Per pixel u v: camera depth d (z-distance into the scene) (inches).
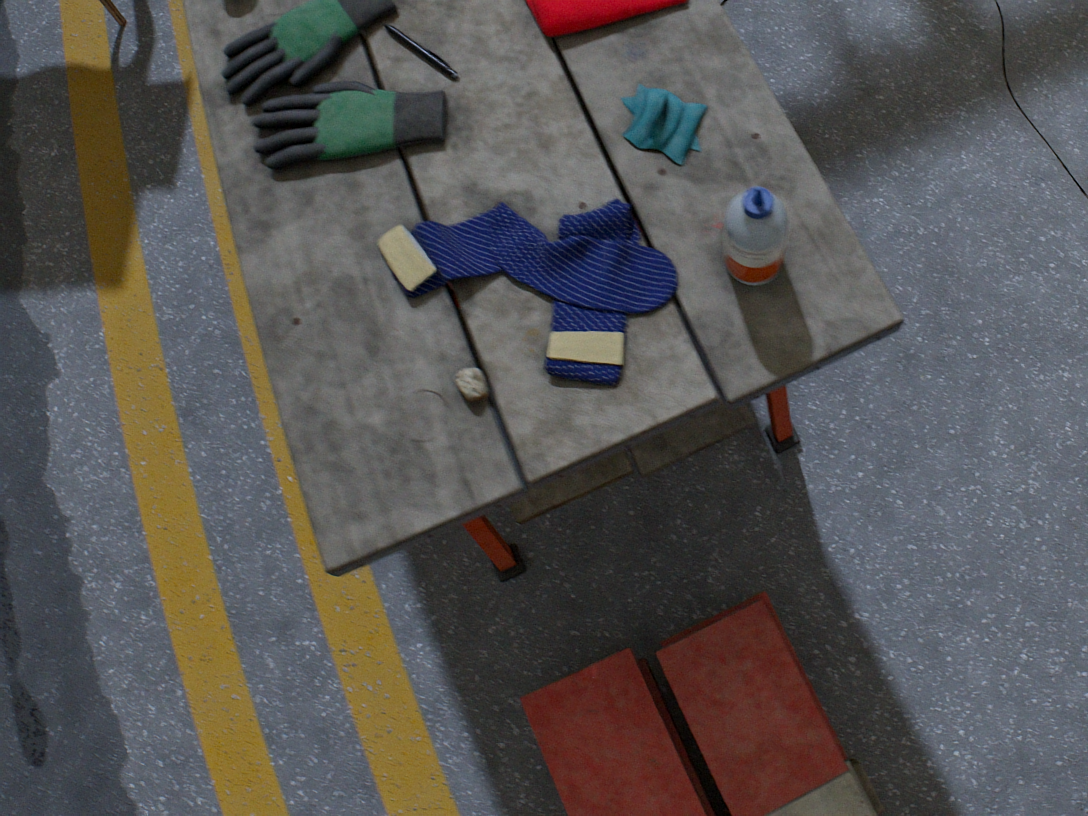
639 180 48.12
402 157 48.94
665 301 44.88
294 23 50.65
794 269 46.10
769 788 55.41
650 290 45.16
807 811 54.79
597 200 47.50
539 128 49.36
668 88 50.81
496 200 47.28
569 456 41.38
